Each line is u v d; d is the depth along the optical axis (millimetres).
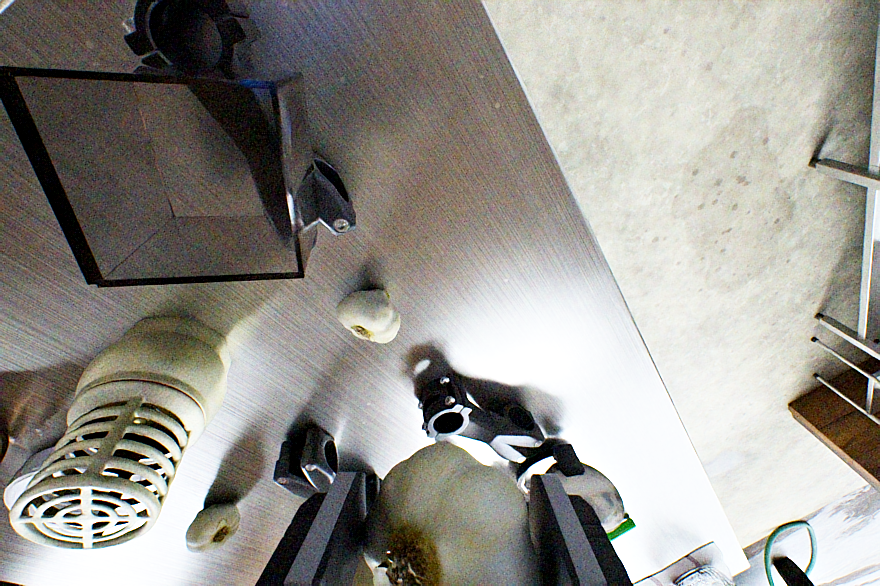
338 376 359
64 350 287
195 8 206
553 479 104
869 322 1717
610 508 424
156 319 288
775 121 1328
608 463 556
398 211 290
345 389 369
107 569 427
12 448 320
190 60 205
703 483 665
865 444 2105
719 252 1592
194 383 261
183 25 208
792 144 1394
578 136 1196
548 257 343
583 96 1136
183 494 393
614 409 489
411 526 93
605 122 1192
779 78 1248
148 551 427
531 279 351
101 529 210
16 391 295
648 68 1137
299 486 363
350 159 263
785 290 1818
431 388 381
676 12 1074
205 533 379
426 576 87
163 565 446
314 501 99
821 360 2223
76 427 224
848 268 1840
